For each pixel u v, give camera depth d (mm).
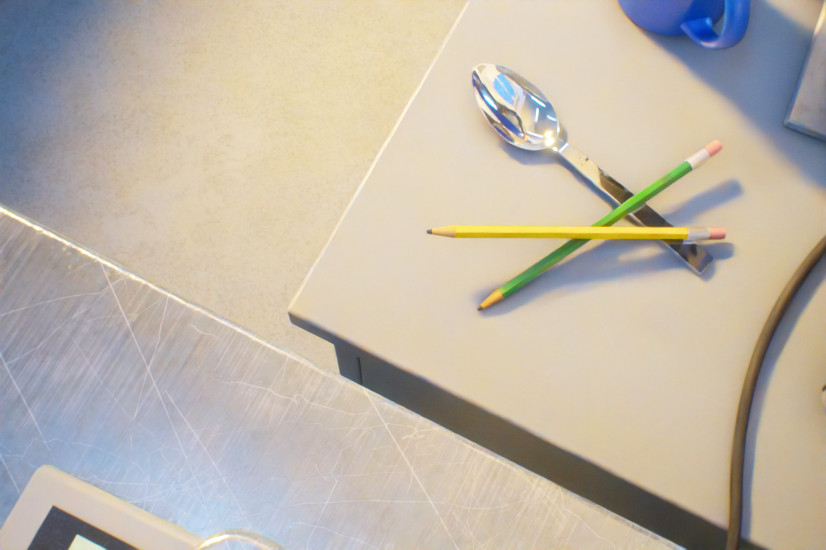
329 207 1440
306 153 1467
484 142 653
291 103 1494
